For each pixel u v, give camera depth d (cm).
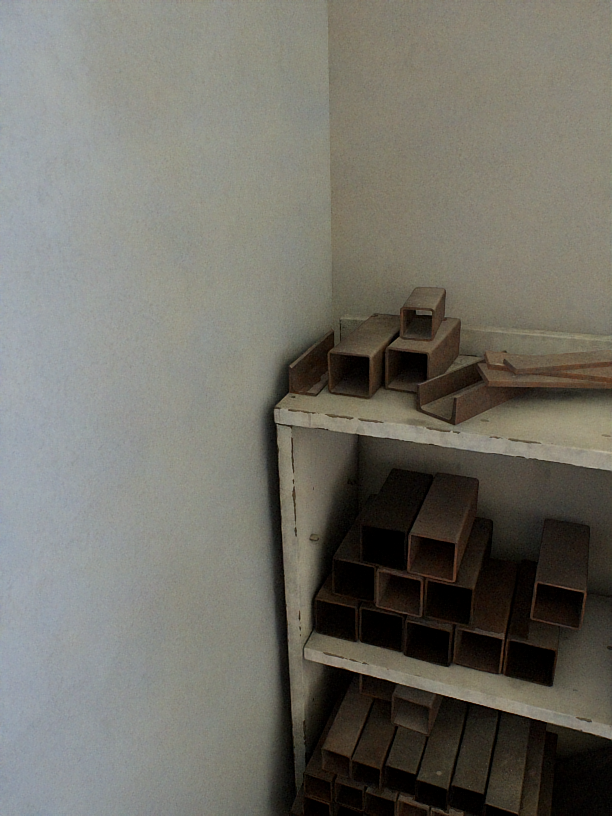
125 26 48.4
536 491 94.0
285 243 78.3
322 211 87.7
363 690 94.2
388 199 87.2
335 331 96.9
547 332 84.4
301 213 81.5
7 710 46.0
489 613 85.1
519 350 85.4
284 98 73.4
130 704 60.0
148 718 63.2
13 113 40.2
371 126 84.5
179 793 70.9
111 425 52.6
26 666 47.2
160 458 59.6
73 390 48.1
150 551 60.0
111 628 55.9
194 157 58.6
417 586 89.6
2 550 43.7
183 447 63.0
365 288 92.9
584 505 92.3
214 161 61.8
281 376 82.0
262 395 77.6
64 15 43.0
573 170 78.5
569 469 91.1
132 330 53.6
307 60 77.6
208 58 58.7
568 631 90.0
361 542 84.4
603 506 91.4
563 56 74.6
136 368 54.7
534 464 92.6
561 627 90.7
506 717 89.9
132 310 53.2
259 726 89.7
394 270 90.5
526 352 85.2
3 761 46.2
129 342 53.4
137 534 57.8
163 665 64.5
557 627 82.6
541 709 79.1
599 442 65.9
